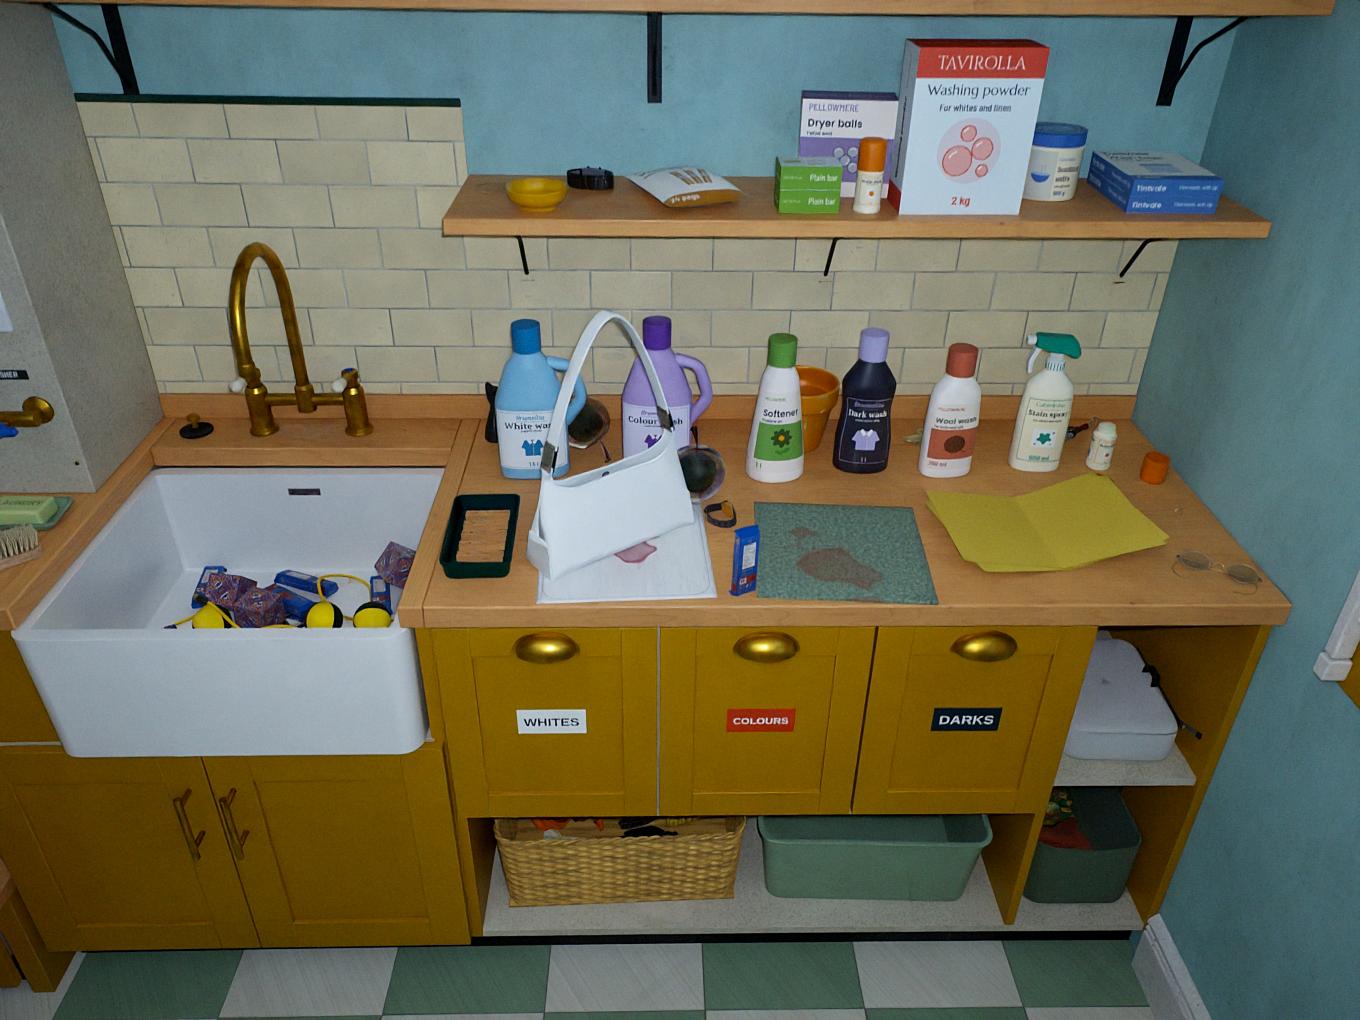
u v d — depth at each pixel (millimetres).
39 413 1664
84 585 1671
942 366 2000
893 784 1747
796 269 1891
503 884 2035
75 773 1680
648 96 1728
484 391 2008
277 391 1999
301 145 1758
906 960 2037
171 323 1921
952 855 1920
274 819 1759
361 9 1658
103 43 1619
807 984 1990
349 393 1922
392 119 1739
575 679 1609
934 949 2059
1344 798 1438
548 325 1939
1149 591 1569
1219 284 1749
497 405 1762
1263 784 1626
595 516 1579
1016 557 1623
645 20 1674
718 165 1798
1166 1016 1900
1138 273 1910
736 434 1989
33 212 1599
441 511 1738
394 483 1932
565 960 2027
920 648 1580
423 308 1916
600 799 1740
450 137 1756
